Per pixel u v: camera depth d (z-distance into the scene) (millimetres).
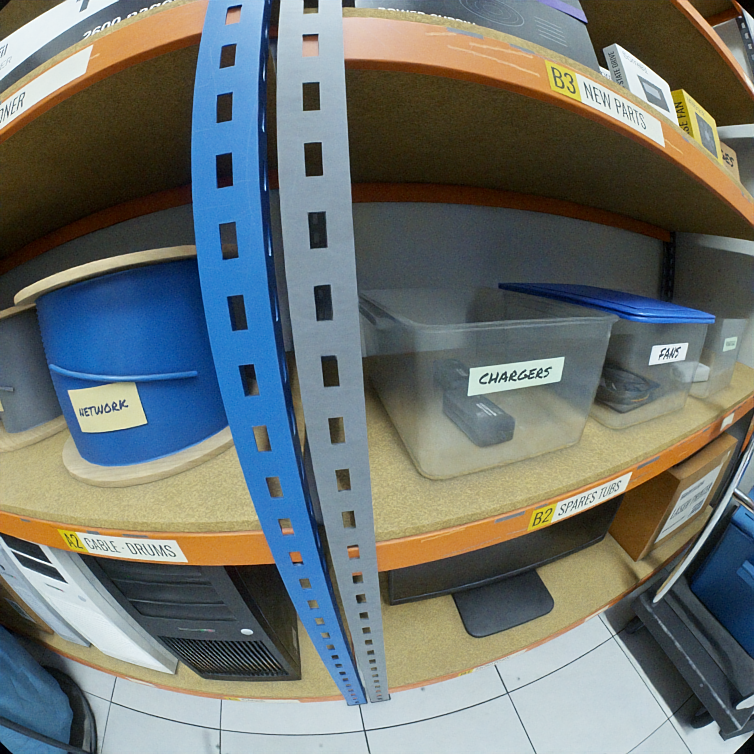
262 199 144
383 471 306
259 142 131
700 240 587
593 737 221
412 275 651
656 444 284
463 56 122
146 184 412
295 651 434
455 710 384
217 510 215
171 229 528
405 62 122
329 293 619
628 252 718
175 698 356
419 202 599
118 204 457
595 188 456
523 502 252
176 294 251
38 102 71
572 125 229
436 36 115
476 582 503
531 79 131
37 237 410
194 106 111
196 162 123
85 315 199
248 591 316
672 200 377
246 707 383
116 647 323
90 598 258
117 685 325
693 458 487
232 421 174
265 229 152
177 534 202
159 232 524
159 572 255
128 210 468
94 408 222
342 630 298
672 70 239
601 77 132
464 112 245
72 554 259
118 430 238
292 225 145
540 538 486
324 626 266
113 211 459
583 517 491
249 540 211
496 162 404
